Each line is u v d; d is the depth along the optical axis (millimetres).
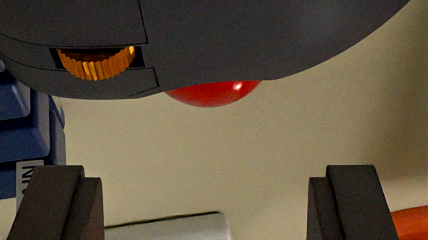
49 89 252
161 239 404
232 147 369
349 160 386
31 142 296
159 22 225
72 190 108
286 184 397
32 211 104
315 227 108
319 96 347
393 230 100
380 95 350
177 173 381
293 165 385
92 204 108
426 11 313
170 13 223
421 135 376
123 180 381
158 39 230
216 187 393
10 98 277
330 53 253
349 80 341
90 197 109
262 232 430
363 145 378
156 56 236
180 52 235
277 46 238
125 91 251
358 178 111
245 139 365
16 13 227
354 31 247
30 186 109
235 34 231
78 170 113
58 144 318
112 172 375
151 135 357
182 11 223
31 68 244
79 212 106
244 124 357
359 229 100
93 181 113
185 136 360
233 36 232
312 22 233
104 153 363
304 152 378
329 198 109
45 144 300
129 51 235
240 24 228
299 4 226
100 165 370
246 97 343
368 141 376
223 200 403
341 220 102
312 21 233
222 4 222
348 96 349
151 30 227
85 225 103
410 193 414
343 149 379
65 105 336
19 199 299
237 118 353
